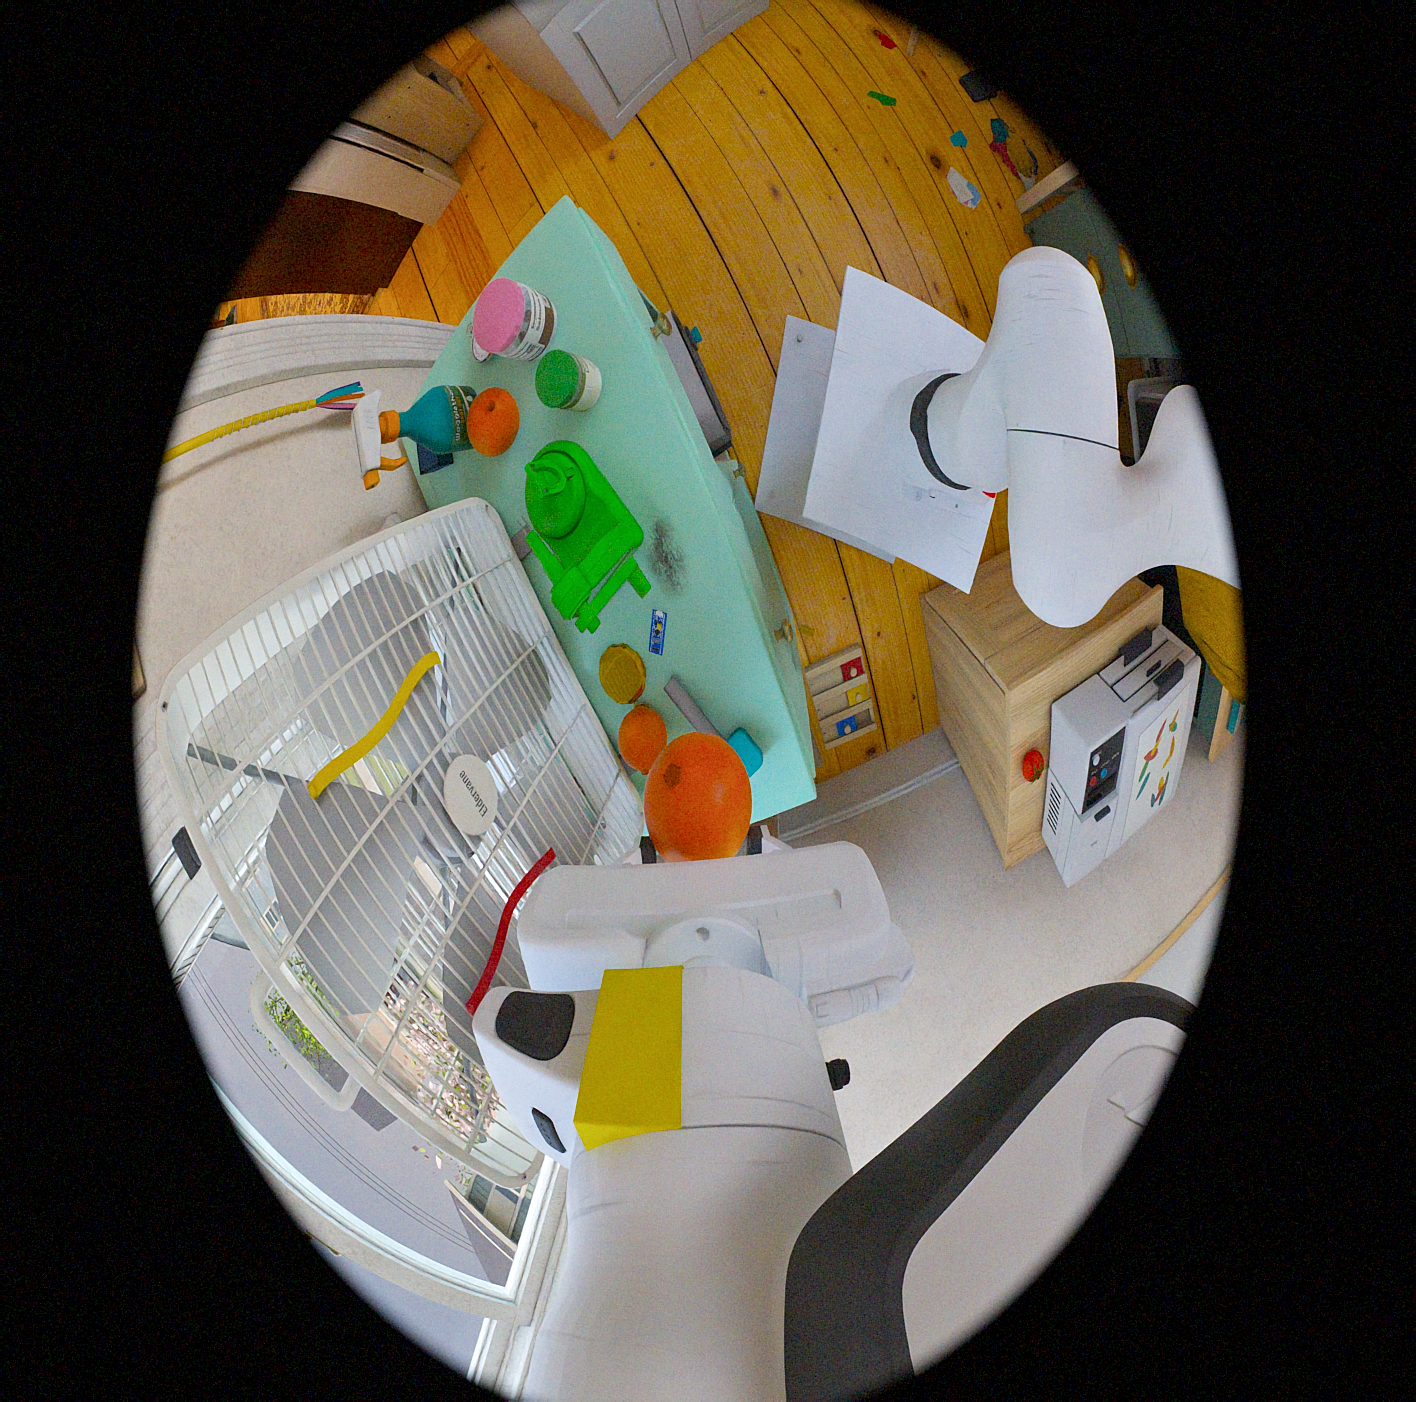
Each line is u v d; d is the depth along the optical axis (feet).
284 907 0.520
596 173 2.345
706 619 1.699
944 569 1.716
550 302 1.199
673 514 1.542
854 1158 1.703
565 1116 0.273
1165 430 0.234
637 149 2.187
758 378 3.095
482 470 1.605
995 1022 1.726
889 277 2.358
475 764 1.212
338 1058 0.473
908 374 1.386
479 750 1.355
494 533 1.648
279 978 0.409
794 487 3.410
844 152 1.854
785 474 3.380
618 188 2.421
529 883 1.254
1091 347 0.323
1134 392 0.975
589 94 1.485
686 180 2.320
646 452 1.456
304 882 0.602
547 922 0.530
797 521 3.535
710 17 1.057
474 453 1.574
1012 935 2.045
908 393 1.309
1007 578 2.649
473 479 1.631
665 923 0.496
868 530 1.753
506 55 1.080
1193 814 0.991
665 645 1.793
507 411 1.320
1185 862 0.928
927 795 3.593
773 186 2.215
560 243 1.110
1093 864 1.546
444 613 1.772
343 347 1.178
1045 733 1.849
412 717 1.022
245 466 0.696
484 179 2.328
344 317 1.143
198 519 0.472
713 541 1.554
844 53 1.169
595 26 0.849
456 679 1.408
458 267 2.859
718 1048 0.266
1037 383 0.479
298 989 0.498
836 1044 2.441
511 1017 0.327
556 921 0.543
